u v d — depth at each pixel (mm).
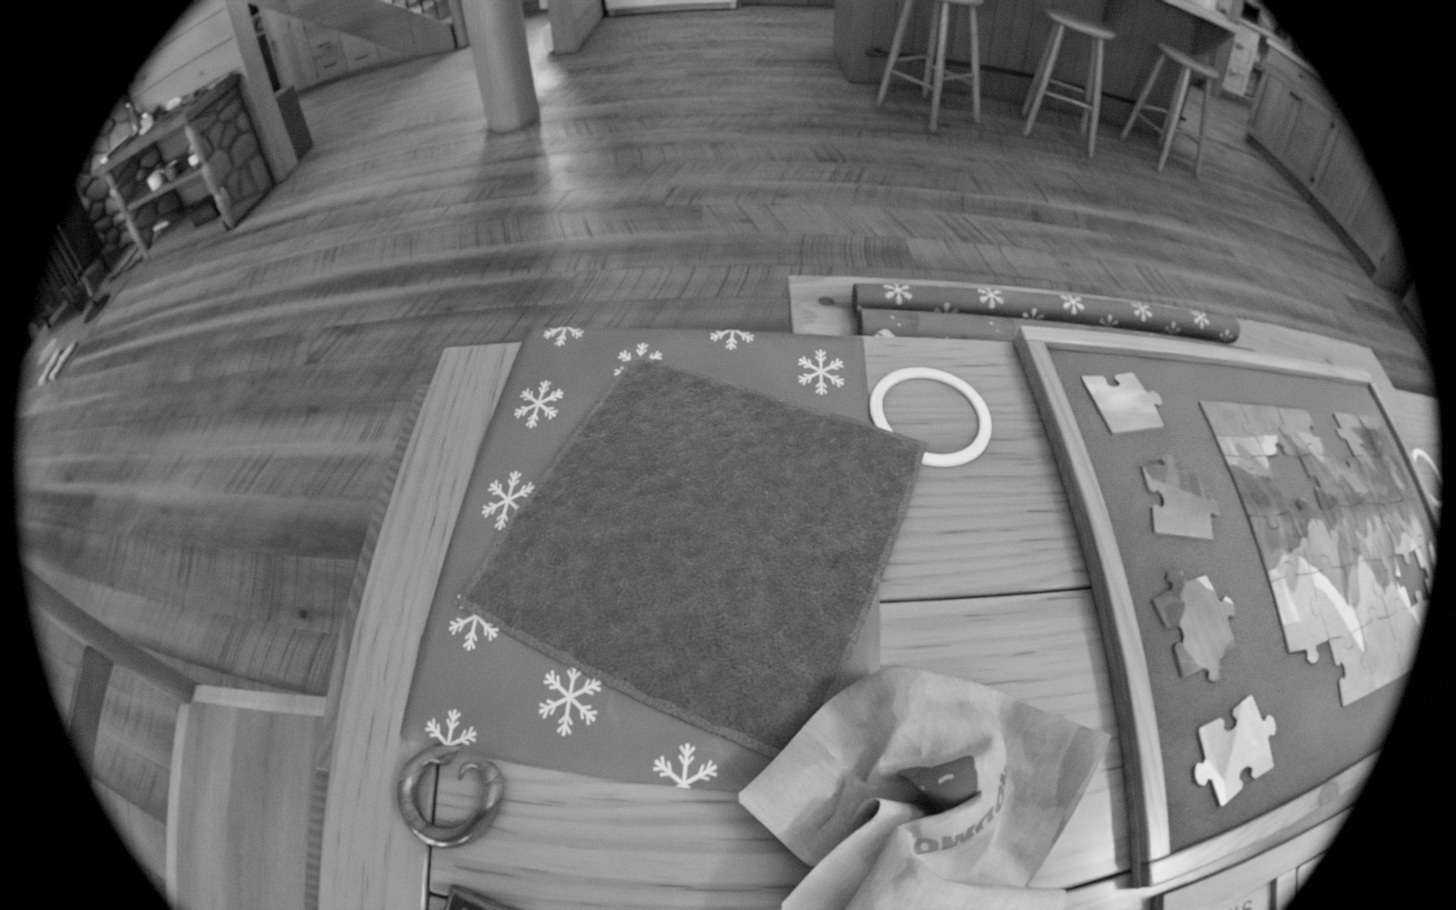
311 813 282
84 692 376
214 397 1515
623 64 2835
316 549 1207
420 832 243
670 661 305
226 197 2067
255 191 2291
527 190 2021
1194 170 2259
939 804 217
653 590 327
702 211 1873
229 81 1805
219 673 1016
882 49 2431
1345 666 252
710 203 1901
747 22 3327
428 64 3340
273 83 3591
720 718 287
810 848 245
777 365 423
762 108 2376
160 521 1248
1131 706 263
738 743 282
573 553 338
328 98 3279
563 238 1817
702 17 3442
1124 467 358
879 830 219
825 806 251
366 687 296
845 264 1699
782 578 329
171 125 1603
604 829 259
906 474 363
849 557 335
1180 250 1843
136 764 845
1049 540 341
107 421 1504
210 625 1082
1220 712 258
